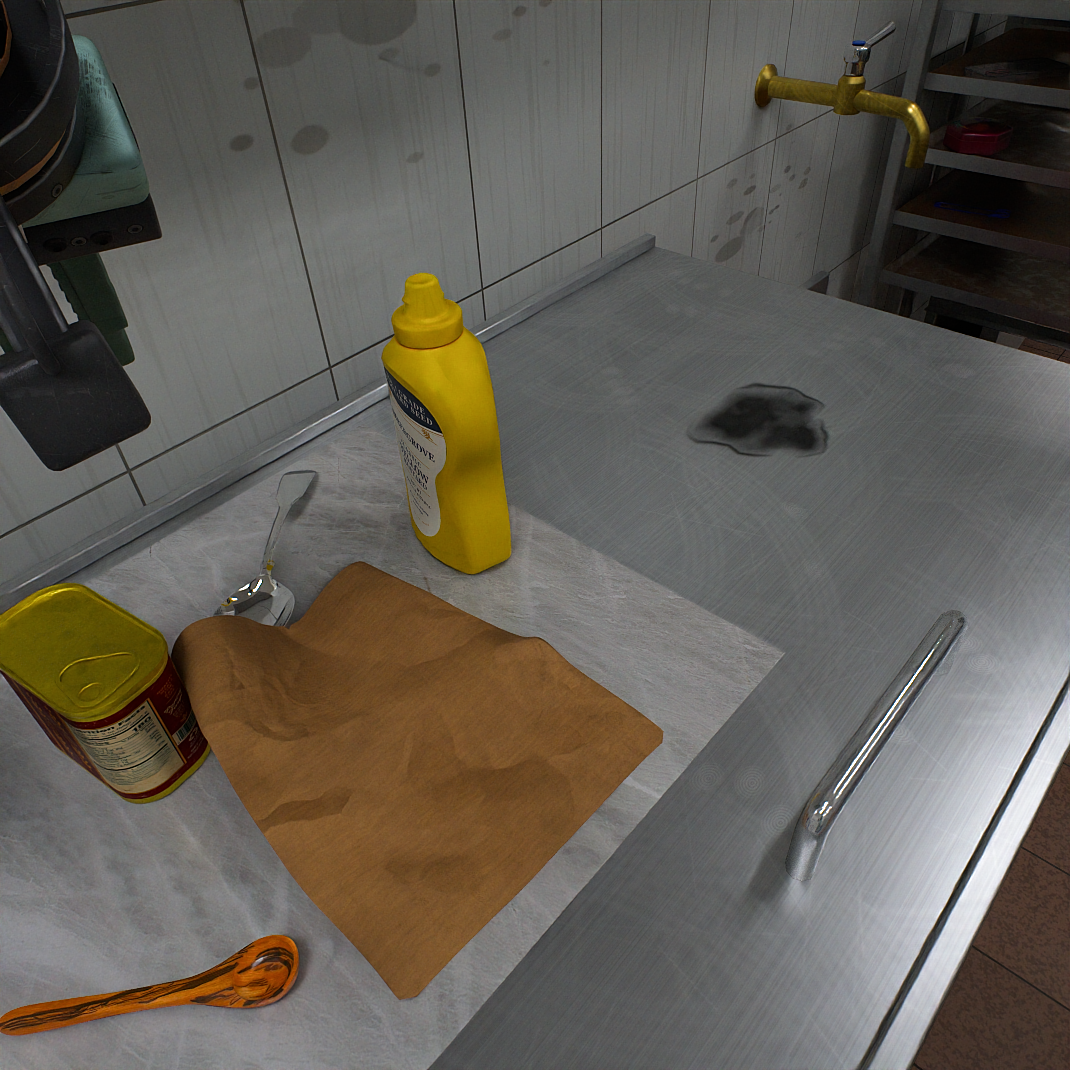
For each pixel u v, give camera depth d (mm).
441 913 383
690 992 362
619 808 428
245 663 444
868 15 1256
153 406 659
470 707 461
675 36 945
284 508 602
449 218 807
